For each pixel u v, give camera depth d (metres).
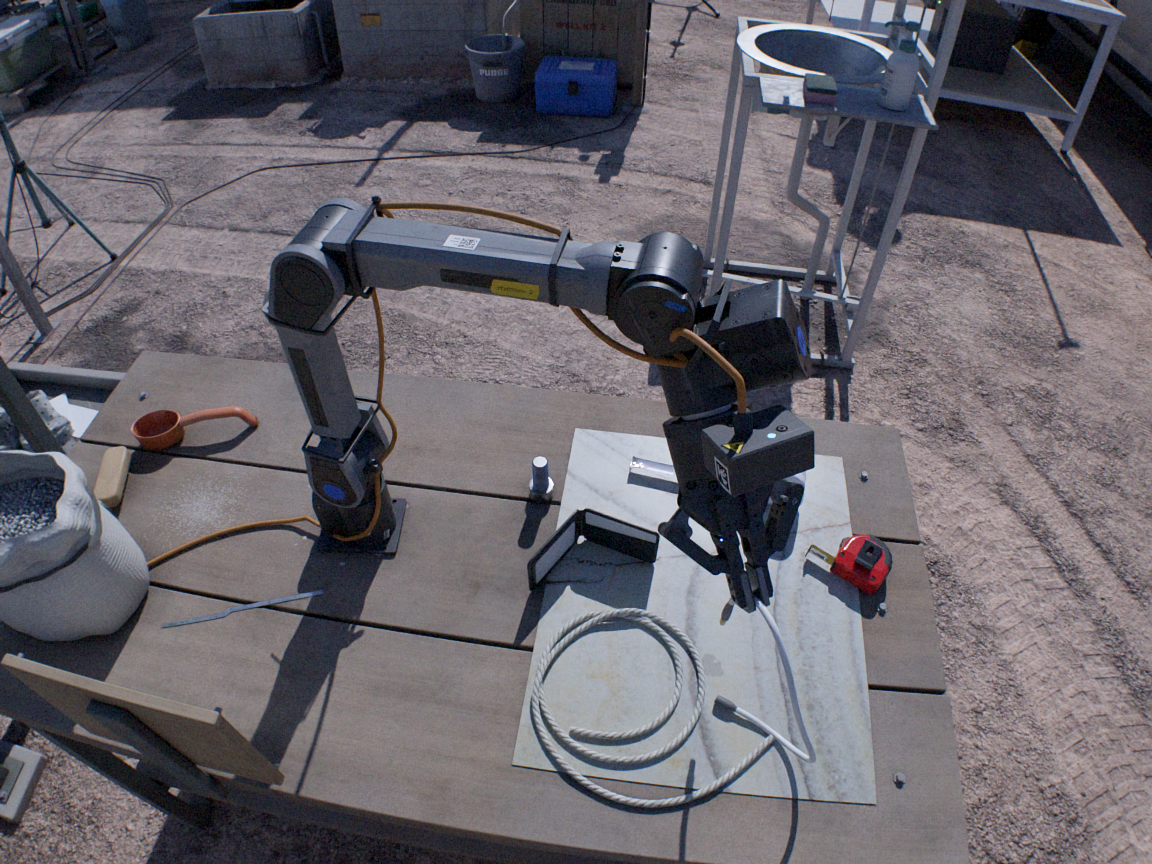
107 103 3.599
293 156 3.014
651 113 3.297
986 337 2.242
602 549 0.870
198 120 3.336
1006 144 3.273
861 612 0.814
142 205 2.773
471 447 0.976
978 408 2.021
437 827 0.660
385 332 2.205
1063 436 1.952
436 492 0.925
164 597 0.811
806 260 2.497
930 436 1.944
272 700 0.733
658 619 0.799
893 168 3.007
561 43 3.334
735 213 2.694
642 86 3.267
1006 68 3.437
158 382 1.057
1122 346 2.241
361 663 0.767
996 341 2.230
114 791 1.270
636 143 3.077
